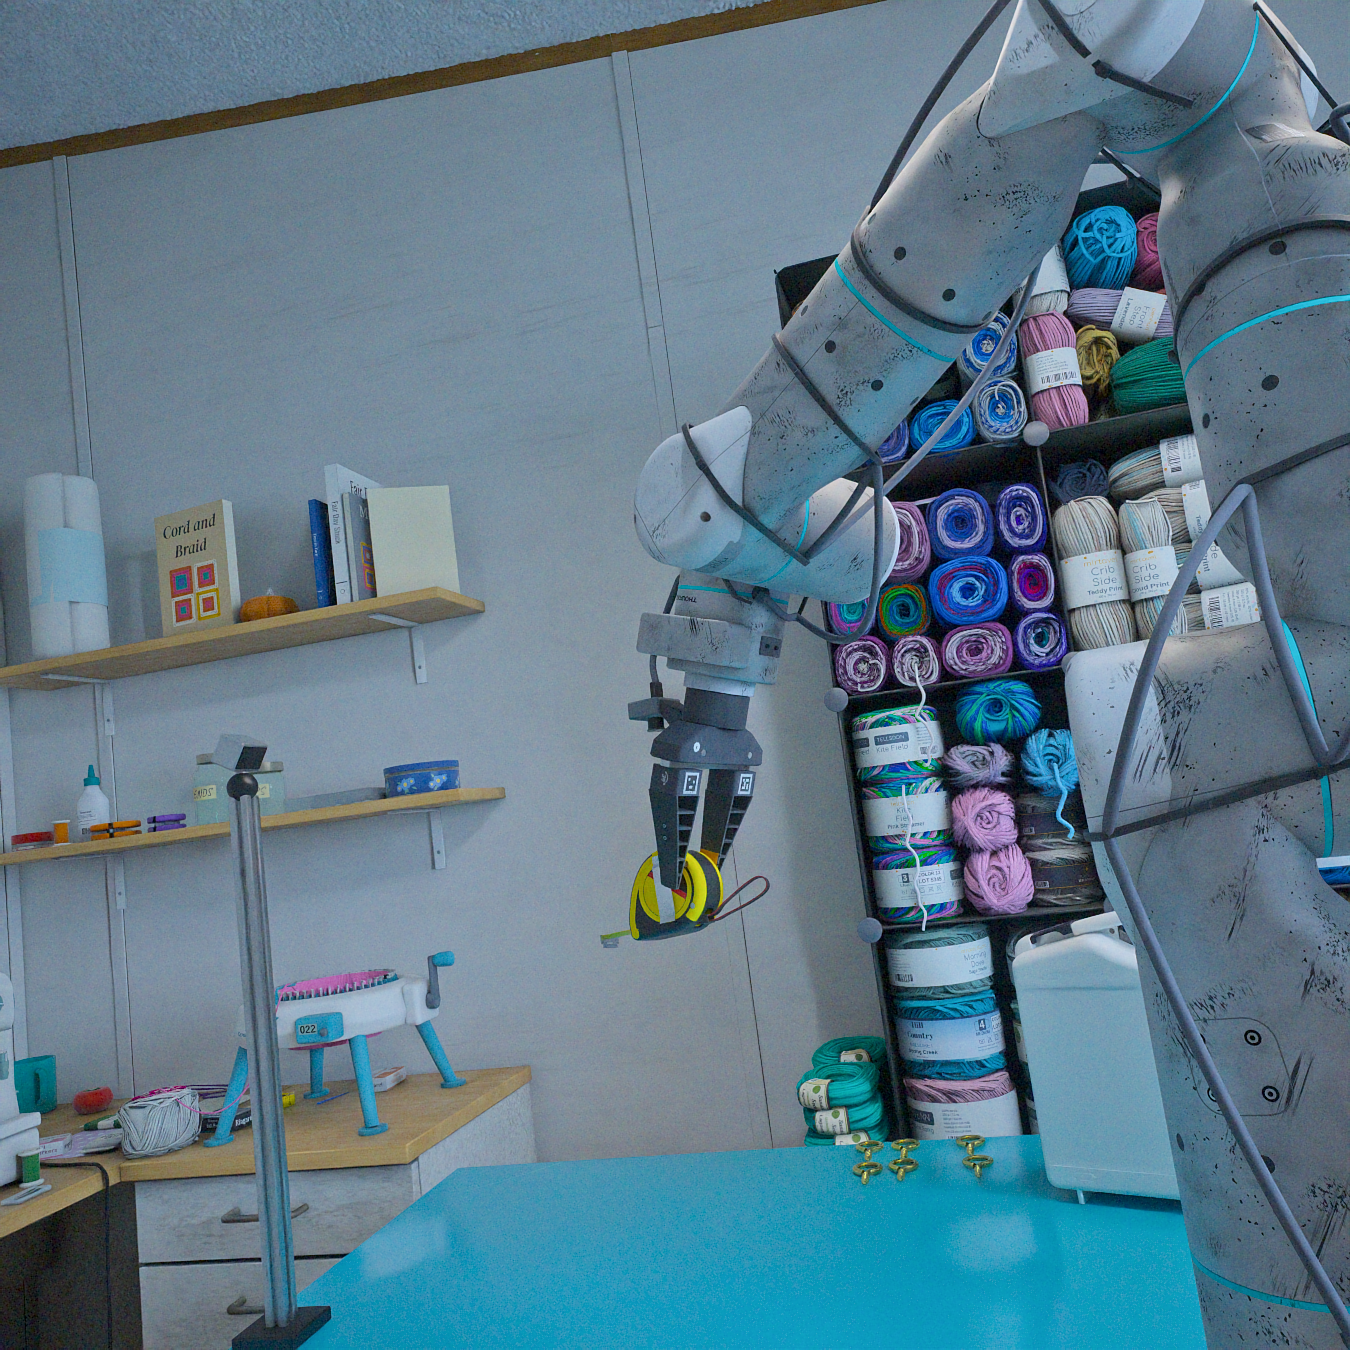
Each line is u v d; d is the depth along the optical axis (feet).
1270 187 1.959
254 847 3.467
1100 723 1.838
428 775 6.361
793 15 6.652
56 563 7.072
